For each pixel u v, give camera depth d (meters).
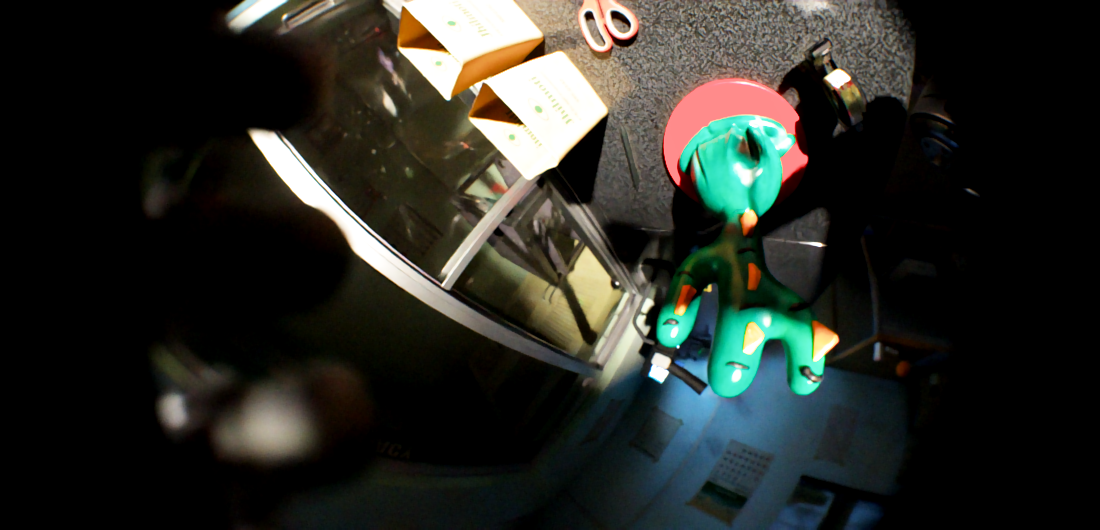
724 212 0.148
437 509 0.233
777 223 0.194
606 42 0.153
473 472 0.380
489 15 0.125
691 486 0.399
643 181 0.343
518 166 0.265
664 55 0.137
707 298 0.512
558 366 0.542
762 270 0.089
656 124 0.231
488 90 0.179
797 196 0.138
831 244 0.115
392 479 0.190
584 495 0.637
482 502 0.347
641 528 0.325
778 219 0.188
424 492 0.224
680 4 0.070
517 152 0.262
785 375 0.448
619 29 0.134
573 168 0.429
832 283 0.389
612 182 0.397
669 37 0.113
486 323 0.385
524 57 0.222
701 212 0.306
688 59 0.124
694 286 0.139
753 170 0.117
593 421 0.685
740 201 0.129
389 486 0.166
